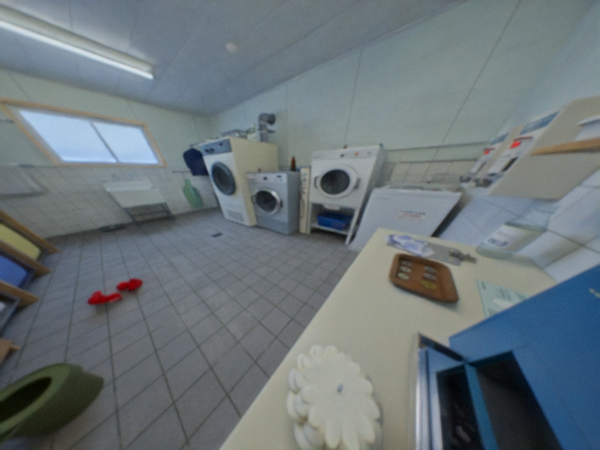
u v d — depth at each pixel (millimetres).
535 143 388
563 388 94
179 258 1529
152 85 1769
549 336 112
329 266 1381
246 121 2379
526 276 338
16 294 961
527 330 127
